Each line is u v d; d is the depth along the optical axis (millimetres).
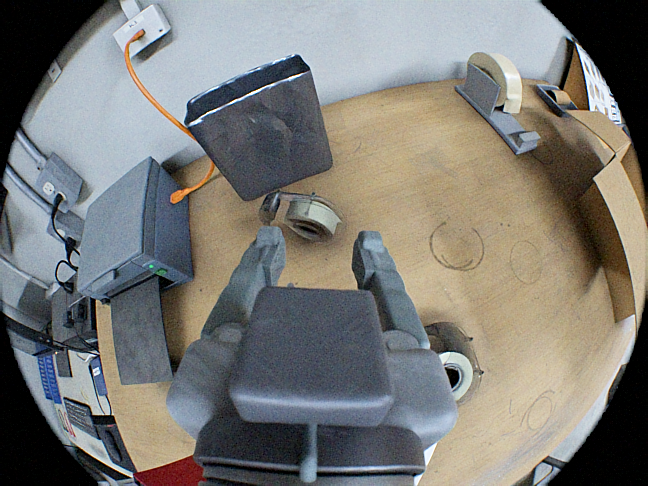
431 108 368
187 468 161
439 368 68
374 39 305
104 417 278
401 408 56
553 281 231
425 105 373
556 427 143
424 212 301
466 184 305
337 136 371
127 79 218
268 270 140
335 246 304
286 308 61
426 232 291
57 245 386
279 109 233
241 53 274
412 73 383
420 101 378
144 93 167
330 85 377
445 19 264
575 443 408
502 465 151
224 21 215
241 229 336
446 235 285
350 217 315
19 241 257
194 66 262
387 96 394
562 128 314
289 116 246
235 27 231
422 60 356
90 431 353
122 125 280
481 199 293
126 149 324
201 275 321
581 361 171
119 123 274
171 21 176
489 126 337
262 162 292
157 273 262
